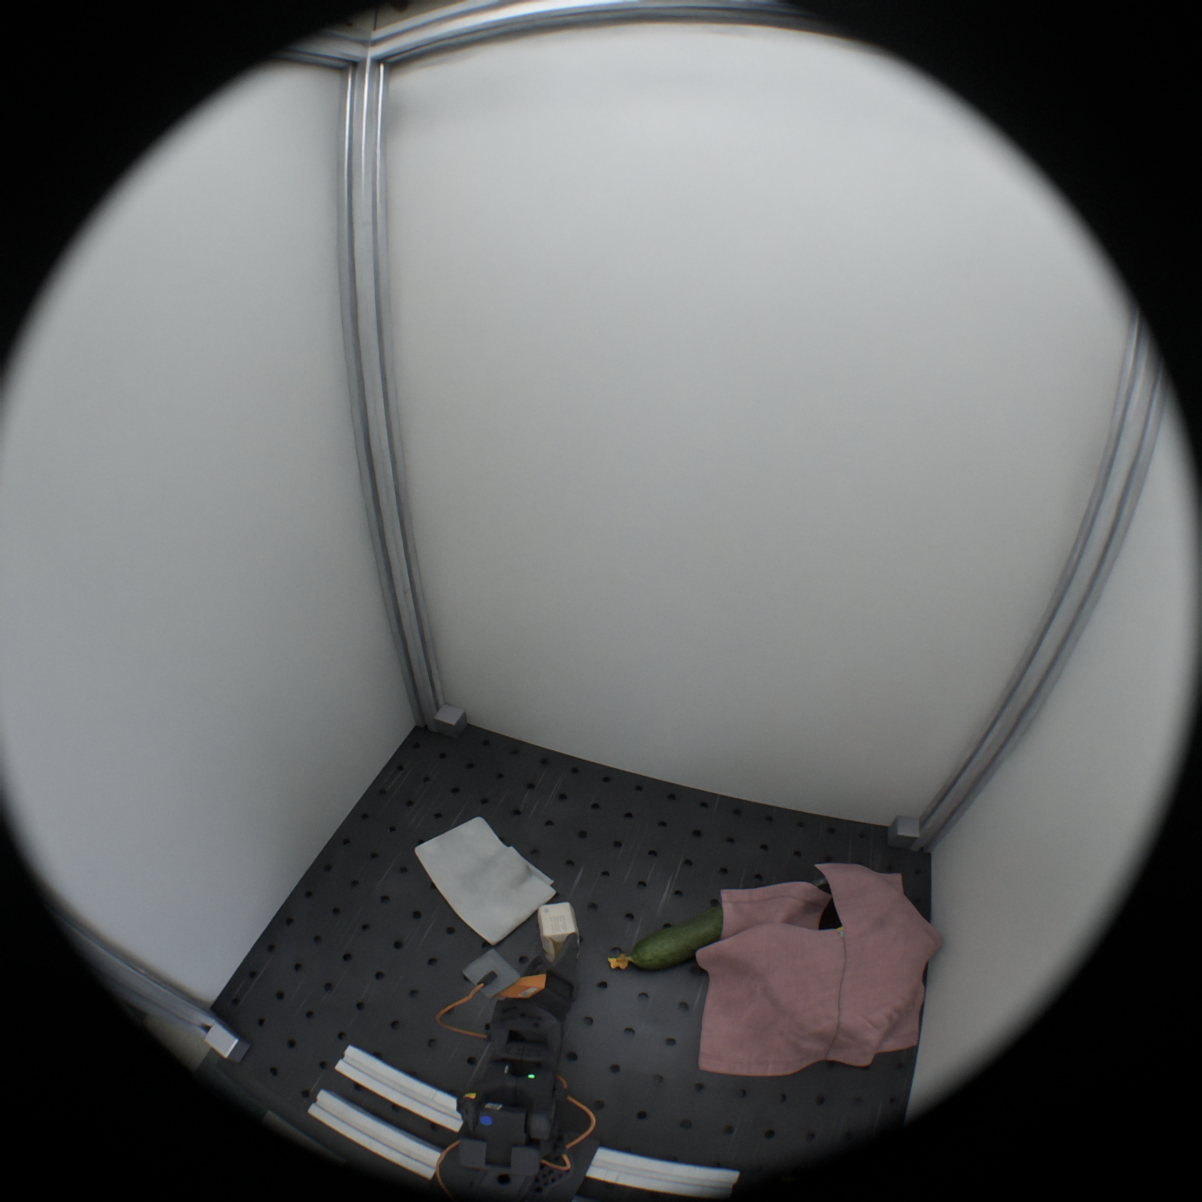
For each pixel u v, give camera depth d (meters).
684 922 0.583
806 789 0.718
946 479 0.441
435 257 0.492
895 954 0.466
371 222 0.460
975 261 0.321
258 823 0.543
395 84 0.375
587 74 0.337
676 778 0.793
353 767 0.729
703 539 0.573
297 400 0.501
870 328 0.399
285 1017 0.449
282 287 0.427
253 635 0.514
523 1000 0.414
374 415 0.579
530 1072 0.315
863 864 0.658
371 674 0.741
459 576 0.720
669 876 0.670
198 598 0.433
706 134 0.347
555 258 0.460
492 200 0.441
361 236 0.459
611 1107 0.402
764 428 0.487
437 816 0.749
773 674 0.633
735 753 0.724
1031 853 0.392
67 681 0.294
